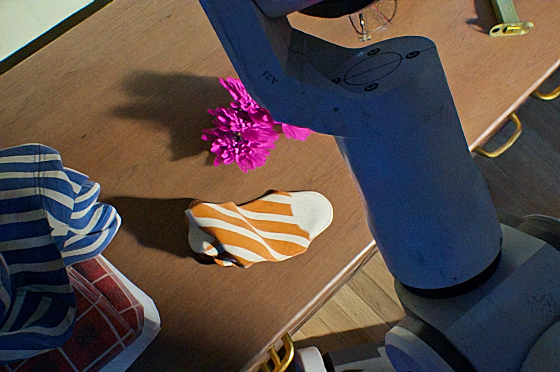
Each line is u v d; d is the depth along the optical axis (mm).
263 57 268
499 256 348
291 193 695
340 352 1297
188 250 668
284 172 712
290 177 710
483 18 817
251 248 632
